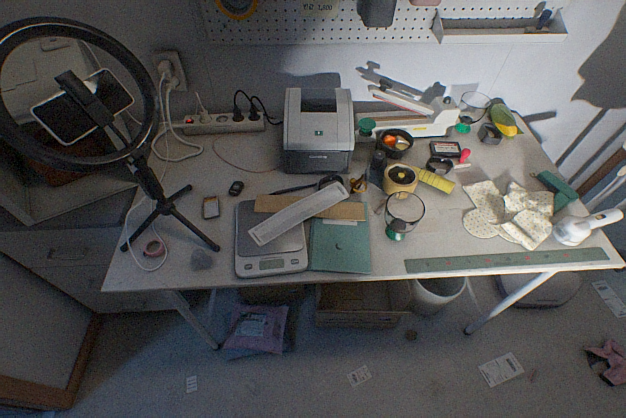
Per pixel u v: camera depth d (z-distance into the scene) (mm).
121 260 771
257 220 816
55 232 862
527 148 1038
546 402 1239
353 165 978
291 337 1370
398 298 1313
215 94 1046
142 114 1089
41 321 1088
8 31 489
